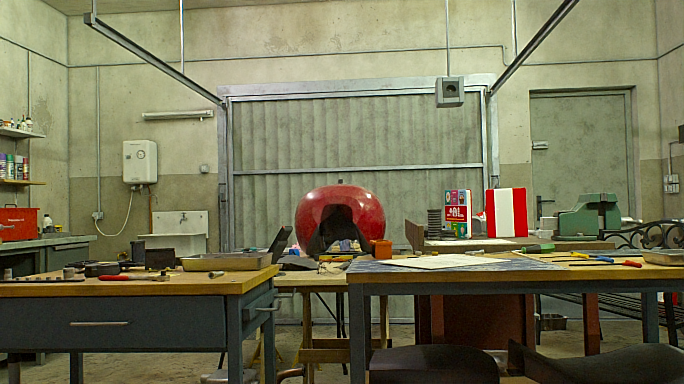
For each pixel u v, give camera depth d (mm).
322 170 4773
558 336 4144
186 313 1311
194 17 4949
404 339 4169
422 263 1402
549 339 4057
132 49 3139
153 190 4935
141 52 3317
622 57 4611
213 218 4878
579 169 4766
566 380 1347
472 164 4661
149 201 4916
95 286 1329
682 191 4249
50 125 4756
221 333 1302
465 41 4730
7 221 3369
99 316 1330
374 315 4733
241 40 4904
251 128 4879
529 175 4649
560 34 4661
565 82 4645
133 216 4944
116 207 4960
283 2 4845
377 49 4795
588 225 1924
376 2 4808
